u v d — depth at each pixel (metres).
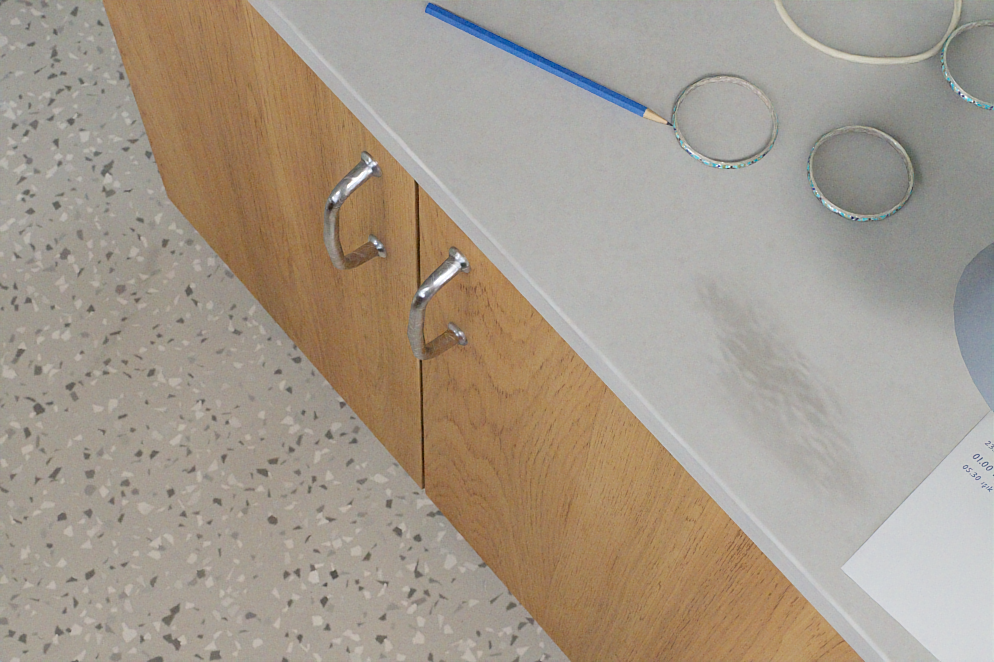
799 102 1.006
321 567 1.716
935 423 0.926
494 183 0.976
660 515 1.068
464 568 1.721
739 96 1.006
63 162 1.893
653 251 0.962
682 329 0.943
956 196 0.984
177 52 1.338
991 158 0.995
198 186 1.619
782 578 0.953
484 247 0.980
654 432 0.942
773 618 1.013
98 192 1.880
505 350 1.117
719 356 0.937
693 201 0.976
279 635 1.686
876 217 0.971
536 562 1.455
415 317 1.083
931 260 0.967
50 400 1.778
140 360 1.800
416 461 1.604
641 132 0.994
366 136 1.065
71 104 1.924
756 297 0.953
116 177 1.888
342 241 1.291
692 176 0.983
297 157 1.240
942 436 0.923
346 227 1.254
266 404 1.785
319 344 1.628
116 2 1.403
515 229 0.965
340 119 1.088
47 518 1.726
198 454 1.760
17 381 1.785
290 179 1.301
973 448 0.920
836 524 0.900
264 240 1.527
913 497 0.907
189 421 1.774
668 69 1.012
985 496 0.909
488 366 1.177
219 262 1.850
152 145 1.678
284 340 1.816
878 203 0.980
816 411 0.926
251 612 1.694
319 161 1.197
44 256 1.845
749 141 0.994
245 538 1.725
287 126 1.207
